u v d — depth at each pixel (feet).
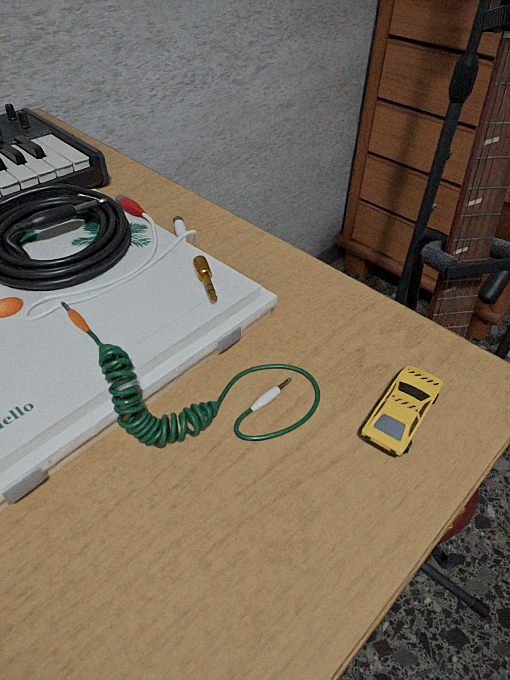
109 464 0.964
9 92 2.394
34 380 0.981
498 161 1.581
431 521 0.887
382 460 0.978
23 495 0.888
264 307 1.215
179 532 0.867
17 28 2.281
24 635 0.748
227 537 0.862
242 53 3.282
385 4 3.801
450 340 1.229
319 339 1.226
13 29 2.272
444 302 1.852
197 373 1.139
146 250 1.316
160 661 0.726
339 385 1.118
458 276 1.649
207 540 0.857
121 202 1.447
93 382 0.979
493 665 2.814
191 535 0.864
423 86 3.939
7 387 0.967
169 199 1.731
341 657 0.732
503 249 1.752
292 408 1.069
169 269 1.256
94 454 0.980
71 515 0.887
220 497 0.916
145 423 0.962
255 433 1.021
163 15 2.755
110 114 2.829
